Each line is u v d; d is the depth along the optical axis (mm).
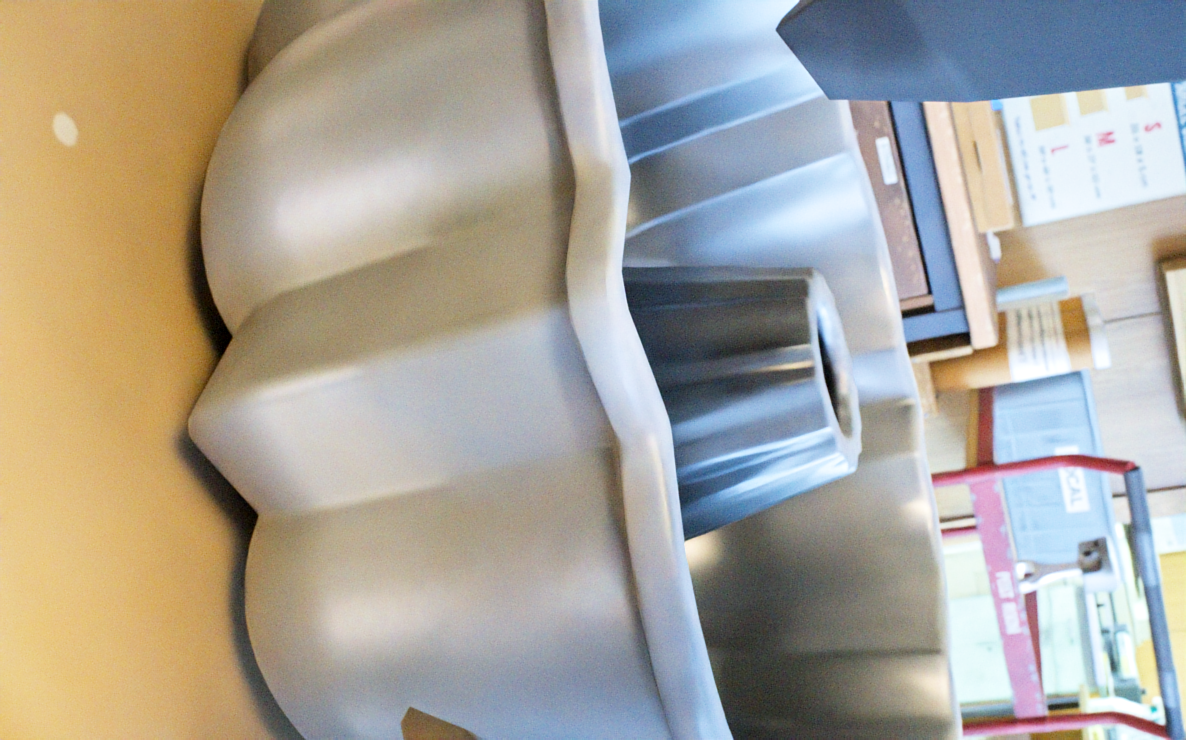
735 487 260
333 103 186
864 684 352
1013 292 2433
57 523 189
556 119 165
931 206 2024
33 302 193
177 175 230
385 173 179
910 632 358
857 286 387
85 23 214
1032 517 2409
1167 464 2696
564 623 163
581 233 153
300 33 221
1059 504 2379
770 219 384
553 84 165
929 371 2120
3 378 185
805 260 389
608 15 341
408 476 178
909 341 2182
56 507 190
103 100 215
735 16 345
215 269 206
